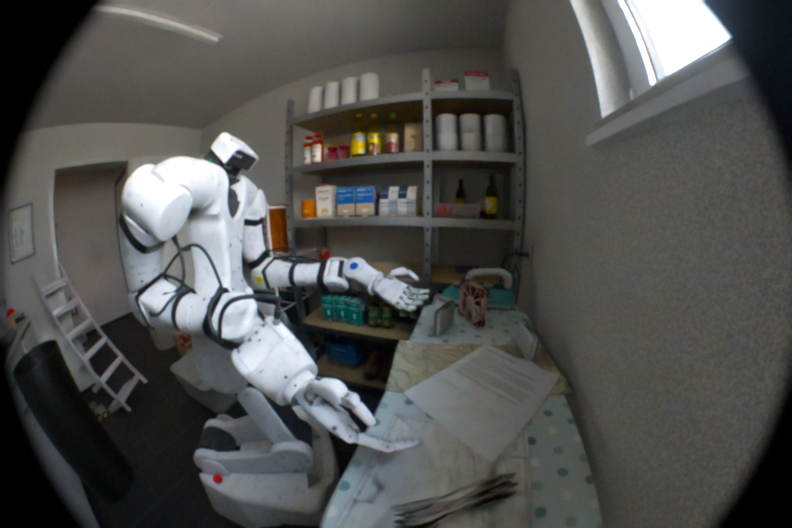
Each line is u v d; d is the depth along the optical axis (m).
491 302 0.821
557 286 0.602
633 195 0.251
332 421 0.239
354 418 1.310
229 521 0.477
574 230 0.496
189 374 1.304
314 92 1.170
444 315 0.641
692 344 0.122
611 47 0.219
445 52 1.153
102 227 1.614
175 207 0.247
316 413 0.244
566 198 0.536
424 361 0.528
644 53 0.145
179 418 0.988
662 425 0.132
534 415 0.341
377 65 1.290
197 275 0.439
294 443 0.617
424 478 0.251
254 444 0.702
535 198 0.829
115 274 1.930
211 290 0.446
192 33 0.478
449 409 0.382
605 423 0.260
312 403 0.250
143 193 0.197
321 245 1.729
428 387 0.441
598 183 0.362
